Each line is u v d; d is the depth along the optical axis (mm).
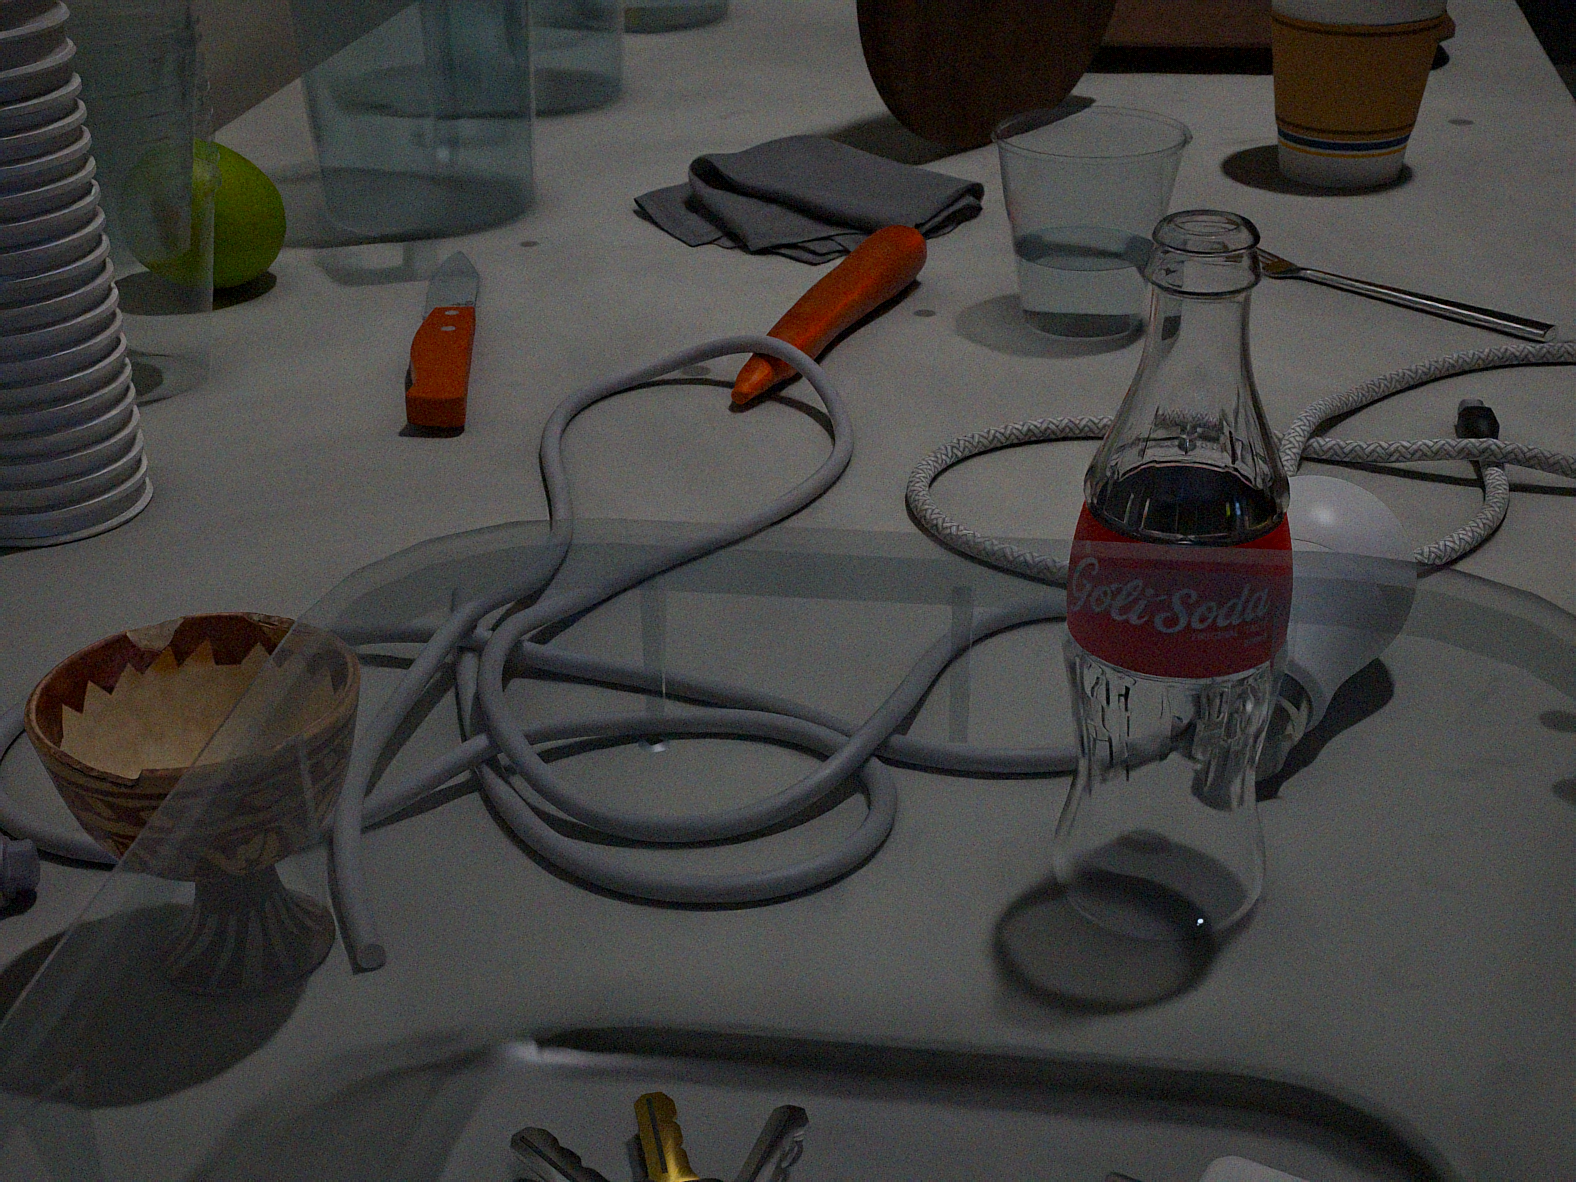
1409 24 1015
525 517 732
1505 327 873
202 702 513
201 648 510
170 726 511
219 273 922
